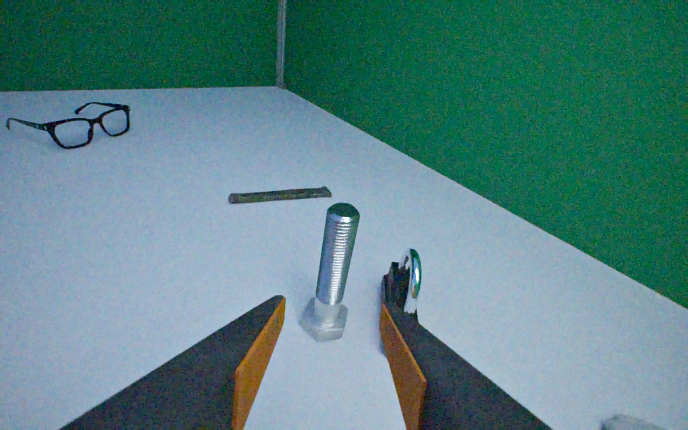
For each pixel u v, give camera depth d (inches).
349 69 31.31
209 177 20.06
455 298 14.68
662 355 13.80
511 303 14.99
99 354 10.12
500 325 13.76
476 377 3.12
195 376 2.72
